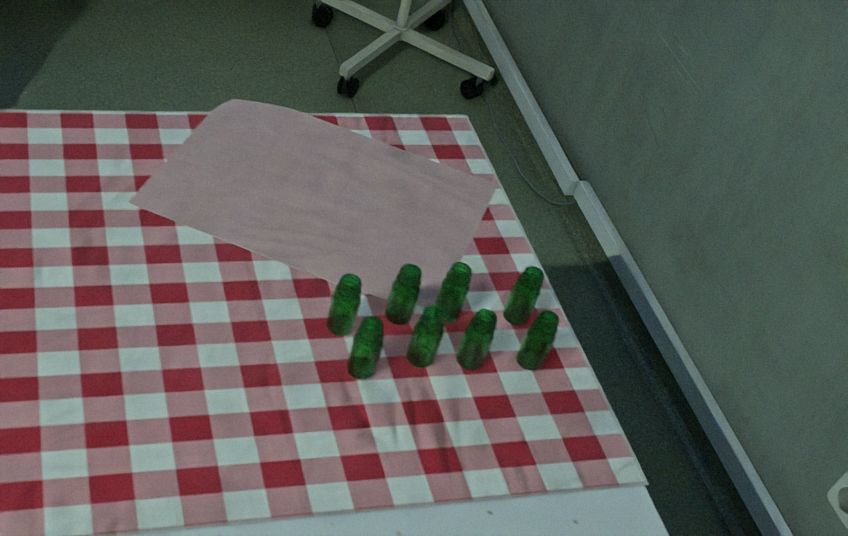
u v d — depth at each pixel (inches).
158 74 96.10
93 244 31.85
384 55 104.95
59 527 25.08
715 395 73.06
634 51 80.55
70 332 29.31
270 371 29.58
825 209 61.73
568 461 29.18
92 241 31.93
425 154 37.92
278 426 28.29
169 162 35.06
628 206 82.62
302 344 30.50
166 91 94.51
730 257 70.60
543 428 29.86
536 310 33.21
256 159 35.96
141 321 30.04
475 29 109.00
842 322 60.91
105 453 26.75
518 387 30.79
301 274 32.51
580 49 88.54
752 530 69.65
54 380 28.06
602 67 85.25
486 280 33.79
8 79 91.75
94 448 26.79
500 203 36.69
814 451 63.78
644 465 73.78
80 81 93.34
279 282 32.10
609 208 85.42
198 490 26.46
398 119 39.14
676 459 74.67
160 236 32.60
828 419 62.47
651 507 28.63
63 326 29.41
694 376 73.92
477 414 29.80
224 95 95.61
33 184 33.24
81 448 26.73
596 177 87.16
